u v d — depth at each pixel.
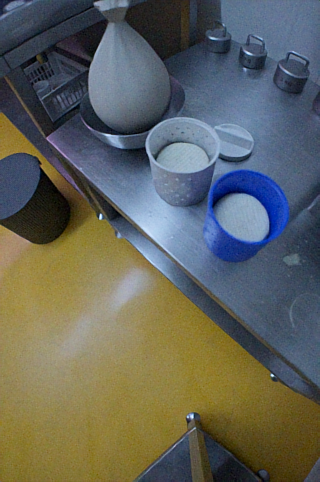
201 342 0.968
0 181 0.864
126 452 0.811
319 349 0.350
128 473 0.780
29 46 0.385
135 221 0.437
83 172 0.477
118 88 0.338
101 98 0.360
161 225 0.433
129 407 0.881
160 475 0.658
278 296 0.385
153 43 0.955
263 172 0.464
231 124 0.488
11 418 0.854
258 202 0.372
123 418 0.864
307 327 0.364
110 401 0.890
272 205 0.358
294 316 0.372
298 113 0.523
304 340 0.357
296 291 0.386
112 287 1.055
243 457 0.788
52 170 1.276
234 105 0.530
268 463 0.773
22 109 1.206
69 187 1.232
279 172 0.464
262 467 0.769
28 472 0.780
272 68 0.589
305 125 0.509
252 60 0.557
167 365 0.940
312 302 0.378
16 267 1.095
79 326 1.000
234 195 0.375
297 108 0.529
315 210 0.416
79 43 1.342
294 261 0.403
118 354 0.959
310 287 0.386
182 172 0.337
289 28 0.537
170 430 0.843
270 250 0.411
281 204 0.329
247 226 0.357
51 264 1.096
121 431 0.844
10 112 1.207
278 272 0.398
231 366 0.928
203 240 0.421
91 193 0.732
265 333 0.366
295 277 0.394
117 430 0.845
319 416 0.824
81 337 0.984
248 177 0.347
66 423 0.853
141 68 0.328
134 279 1.064
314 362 0.343
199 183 0.378
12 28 0.343
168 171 0.341
